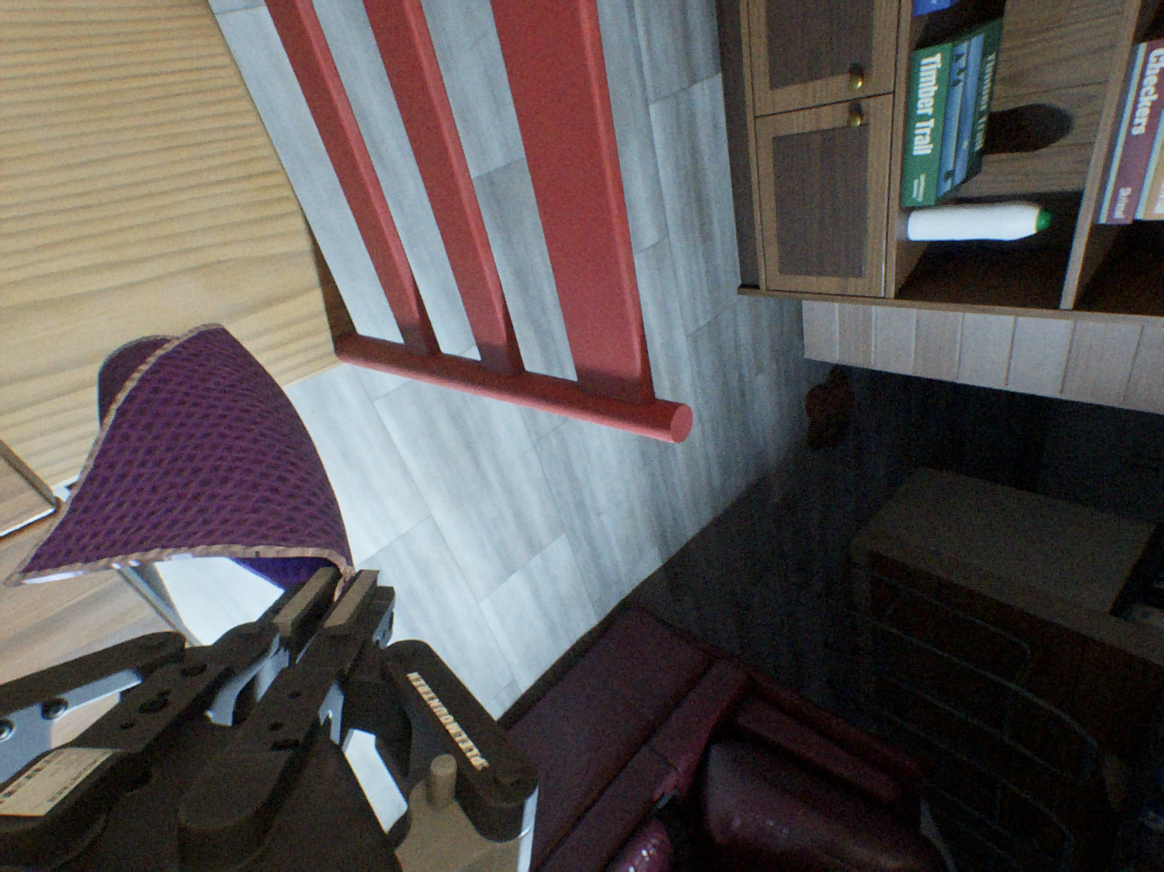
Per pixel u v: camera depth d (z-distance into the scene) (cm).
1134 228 142.1
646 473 182.4
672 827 155.5
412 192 114.4
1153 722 208.3
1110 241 133.2
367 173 49.7
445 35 111.7
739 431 210.0
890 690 341.8
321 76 46.5
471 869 10.9
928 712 328.8
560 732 159.2
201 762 11.6
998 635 267.6
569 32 31.1
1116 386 161.6
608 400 43.1
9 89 49.3
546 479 155.7
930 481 319.8
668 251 163.1
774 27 142.0
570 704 165.1
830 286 164.6
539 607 166.7
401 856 10.8
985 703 295.4
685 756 146.4
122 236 55.2
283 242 63.0
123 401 27.2
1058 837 265.2
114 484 24.7
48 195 51.9
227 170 58.7
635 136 145.6
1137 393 159.5
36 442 55.3
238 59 93.7
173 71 54.8
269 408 28.3
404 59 39.8
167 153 55.8
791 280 172.2
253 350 63.7
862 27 130.0
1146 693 233.1
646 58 141.9
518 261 133.0
